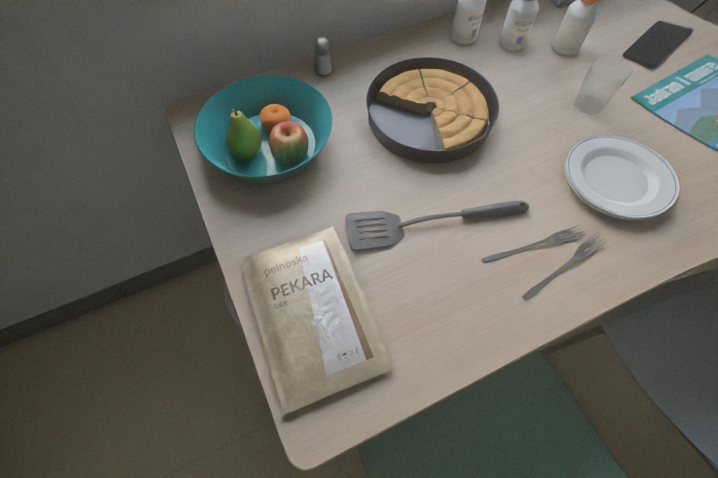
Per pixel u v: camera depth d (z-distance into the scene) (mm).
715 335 965
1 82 818
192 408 1317
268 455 1248
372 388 633
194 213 1330
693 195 799
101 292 1428
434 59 943
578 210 786
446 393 628
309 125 896
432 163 846
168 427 1291
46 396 1346
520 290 708
